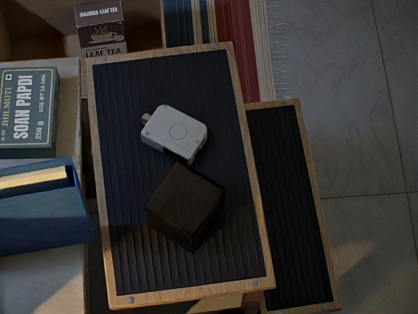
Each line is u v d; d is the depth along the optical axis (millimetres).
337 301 1367
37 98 1201
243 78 1797
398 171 1724
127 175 1209
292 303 1363
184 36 1836
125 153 1223
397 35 1857
